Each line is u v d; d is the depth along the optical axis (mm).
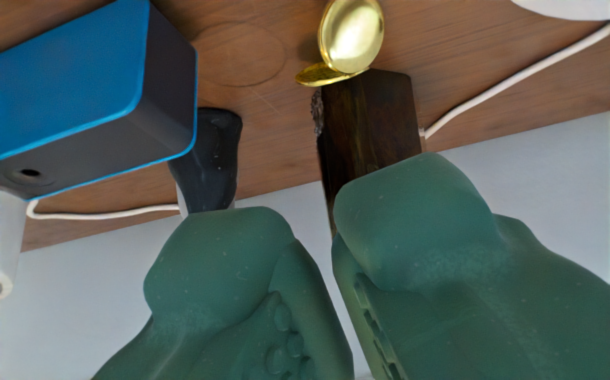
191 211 299
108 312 484
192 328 54
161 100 215
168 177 398
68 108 212
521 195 389
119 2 228
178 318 56
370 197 53
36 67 234
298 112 331
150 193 421
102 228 480
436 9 256
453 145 391
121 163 236
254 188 430
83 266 518
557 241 367
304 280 59
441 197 50
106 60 215
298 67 289
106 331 476
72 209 436
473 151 416
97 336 478
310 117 338
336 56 234
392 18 260
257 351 51
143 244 501
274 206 464
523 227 56
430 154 57
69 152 223
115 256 508
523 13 264
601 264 351
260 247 56
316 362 61
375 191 53
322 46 229
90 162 232
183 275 54
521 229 56
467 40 280
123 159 232
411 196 51
